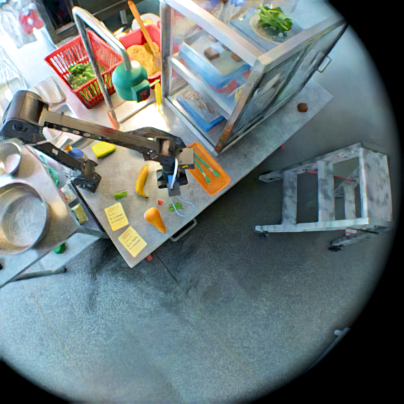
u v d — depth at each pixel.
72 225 0.863
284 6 2.470
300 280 1.432
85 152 1.037
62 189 1.399
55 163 1.522
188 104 1.051
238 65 0.790
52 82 1.171
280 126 1.071
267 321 1.351
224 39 0.546
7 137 0.496
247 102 0.638
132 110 1.113
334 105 1.928
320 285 1.413
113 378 1.247
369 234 0.981
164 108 1.114
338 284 1.406
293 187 1.363
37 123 0.459
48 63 0.981
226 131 0.816
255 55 0.505
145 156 1.014
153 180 0.985
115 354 1.302
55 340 1.327
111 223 0.920
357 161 1.729
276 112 1.099
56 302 1.413
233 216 1.597
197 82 0.811
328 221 1.009
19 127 0.461
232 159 1.013
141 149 0.632
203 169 0.996
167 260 1.503
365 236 1.033
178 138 1.048
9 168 0.951
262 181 1.627
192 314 1.383
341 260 1.463
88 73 1.095
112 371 1.263
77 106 1.129
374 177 0.894
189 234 1.559
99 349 1.312
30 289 1.440
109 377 1.249
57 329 1.352
